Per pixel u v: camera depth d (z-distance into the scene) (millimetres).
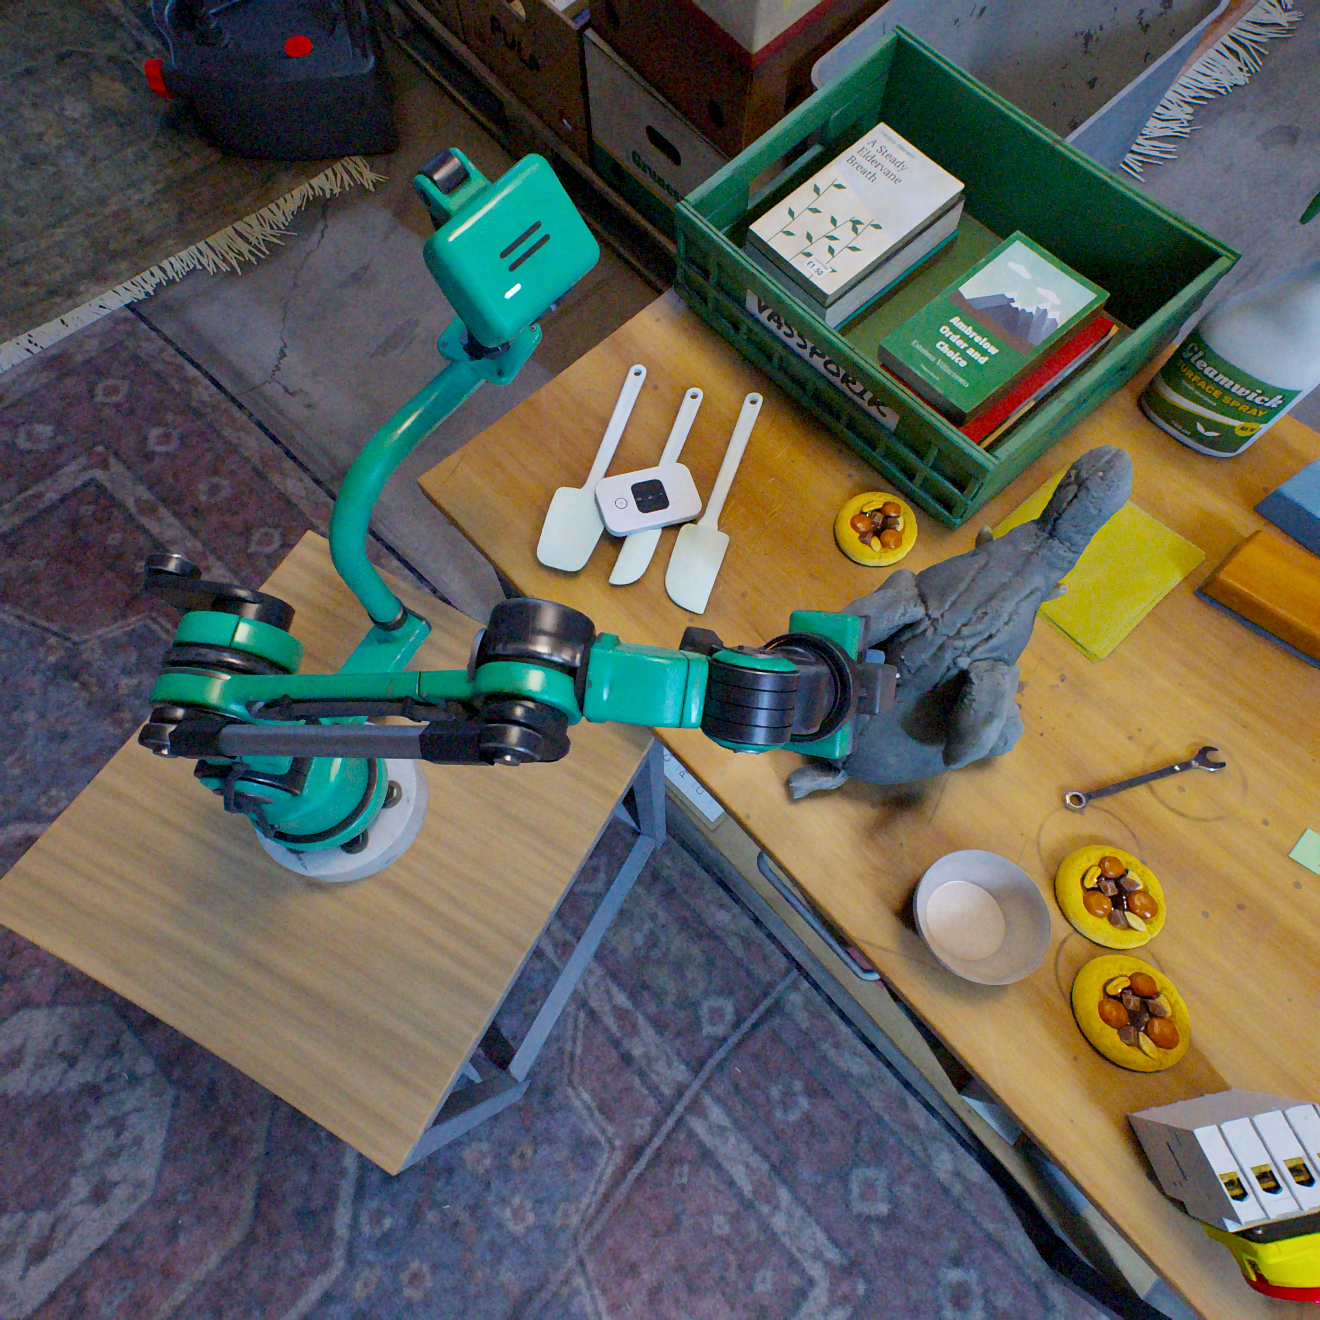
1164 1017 743
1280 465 922
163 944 849
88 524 1794
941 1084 1248
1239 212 1987
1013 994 759
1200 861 794
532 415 966
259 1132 1428
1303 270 785
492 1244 1371
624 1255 1362
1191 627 866
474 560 1760
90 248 2015
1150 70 1378
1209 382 869
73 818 890
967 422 881
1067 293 906
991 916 776
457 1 1925
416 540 1777
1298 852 795
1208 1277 700
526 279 567
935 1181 1386
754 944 1498
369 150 2089
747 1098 1423
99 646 1707
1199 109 2079
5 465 1839
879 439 896
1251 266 1941
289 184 2075
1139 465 927
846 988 1289
